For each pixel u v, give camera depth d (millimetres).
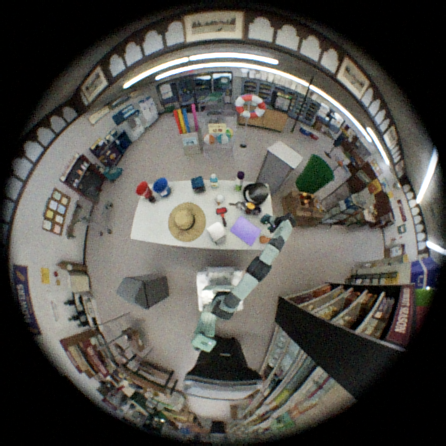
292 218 550
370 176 1000
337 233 1715
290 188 2004
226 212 1033
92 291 1123
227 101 3696
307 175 1570
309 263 1565
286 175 1247
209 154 2257
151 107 2506
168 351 959
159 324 1213
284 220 571
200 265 1596
